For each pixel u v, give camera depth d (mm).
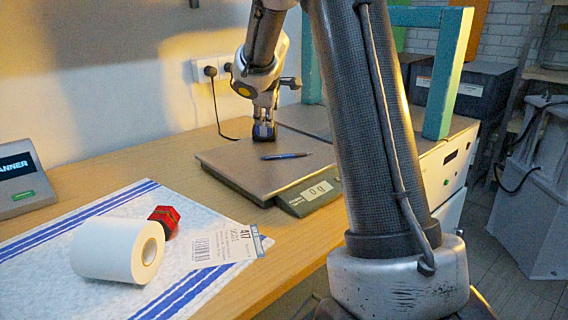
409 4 2887
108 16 954
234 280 566
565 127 1547
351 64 258
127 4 977
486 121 2259
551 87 2158
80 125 992
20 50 847
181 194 815
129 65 1032
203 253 617
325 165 844
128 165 960
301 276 594
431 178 1105
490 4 2495
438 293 230
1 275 577
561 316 1526
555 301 1600
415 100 2617
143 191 822
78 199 800
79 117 984
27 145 818
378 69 249
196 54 1168
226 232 671
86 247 515
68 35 904
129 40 1010
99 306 516
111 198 795
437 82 1024
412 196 251
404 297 229
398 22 1058
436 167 1104
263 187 751
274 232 680
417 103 2614
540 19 2307
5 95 855
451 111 1081
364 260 250
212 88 1182
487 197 2423
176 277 567
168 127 1183
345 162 267
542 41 2316
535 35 2353
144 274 540
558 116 1569
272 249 634
